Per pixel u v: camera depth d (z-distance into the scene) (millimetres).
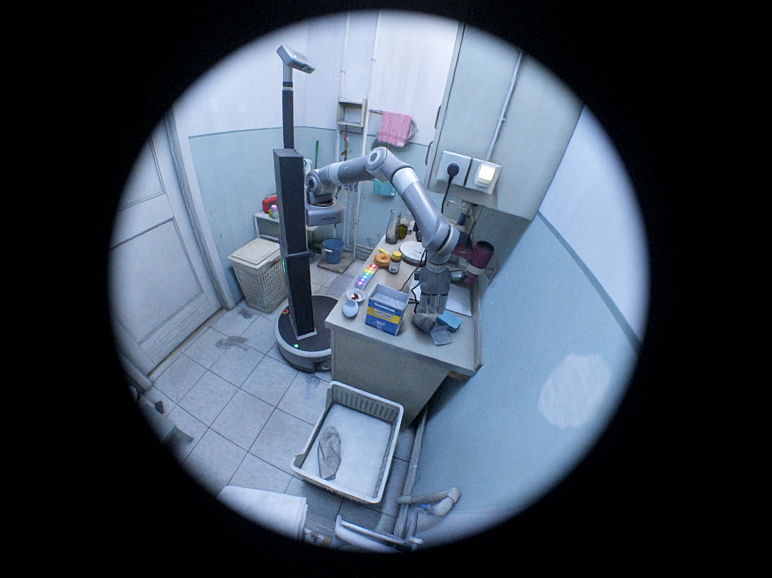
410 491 878
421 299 700
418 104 1675
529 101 480
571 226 443
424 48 1411
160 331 1313
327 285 2318
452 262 1292
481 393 659
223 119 1231
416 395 987
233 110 1270
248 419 1225
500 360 613
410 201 626
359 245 2643
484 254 841
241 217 1703
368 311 803
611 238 313
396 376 939
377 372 966
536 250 589
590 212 382
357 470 914
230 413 1227
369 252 2655
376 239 2559
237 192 1579
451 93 531
